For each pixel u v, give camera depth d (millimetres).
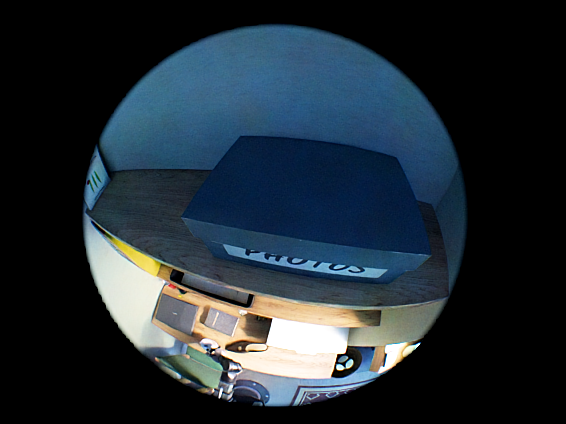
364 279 232
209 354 618
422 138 234
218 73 238
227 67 227
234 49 193
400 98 195
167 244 301
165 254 287
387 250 156
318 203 199
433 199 330
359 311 527
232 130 342
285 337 750
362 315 515
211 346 759
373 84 198
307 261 217
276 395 984
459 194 224
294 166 246
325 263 211
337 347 685
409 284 227
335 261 193
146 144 406
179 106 303
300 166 245
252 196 210
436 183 293
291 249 191
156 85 248
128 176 483
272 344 726
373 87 203
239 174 239
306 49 180
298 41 168
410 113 208
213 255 281
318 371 717
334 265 211
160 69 209
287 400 918
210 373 727
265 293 245
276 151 274
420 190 329
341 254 178
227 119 322
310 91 247
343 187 216
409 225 173
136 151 434
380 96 211
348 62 181
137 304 798
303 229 178
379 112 237
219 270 269
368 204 196
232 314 992
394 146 277
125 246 458
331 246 169
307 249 184
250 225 183
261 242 194
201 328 916
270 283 254
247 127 331
